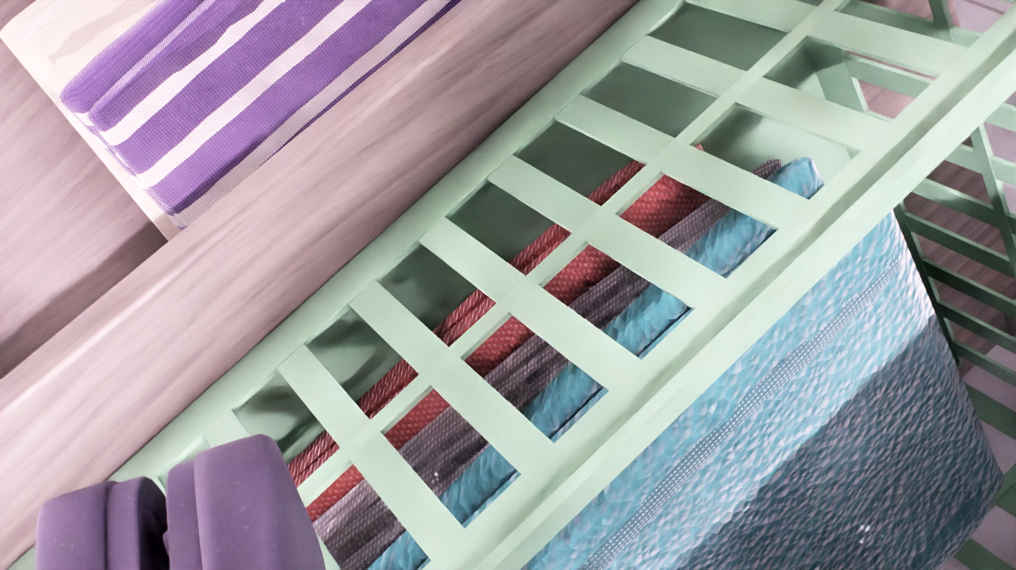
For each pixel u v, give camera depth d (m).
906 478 0.483
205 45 0.655
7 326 0.751
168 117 0.661
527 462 0.347
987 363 0.618
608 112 0.429
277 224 0.427
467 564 0.334
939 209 0.614
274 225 0.426
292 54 0.682
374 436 0.381
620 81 0.475
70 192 0.738
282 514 0.139
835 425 0.441
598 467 0.328
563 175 0.479
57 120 0.717
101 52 0.650
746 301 0.347
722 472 0.418
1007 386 0.718
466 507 0.419
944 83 0.365
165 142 0.666
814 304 0.410
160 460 0.421
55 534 0.140
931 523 0.506
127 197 0.757
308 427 0.465
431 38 0.439
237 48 0.665
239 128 0.685
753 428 0.417
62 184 0.734
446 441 0.442
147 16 0.654
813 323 0.413
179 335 0.425
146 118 0.655
